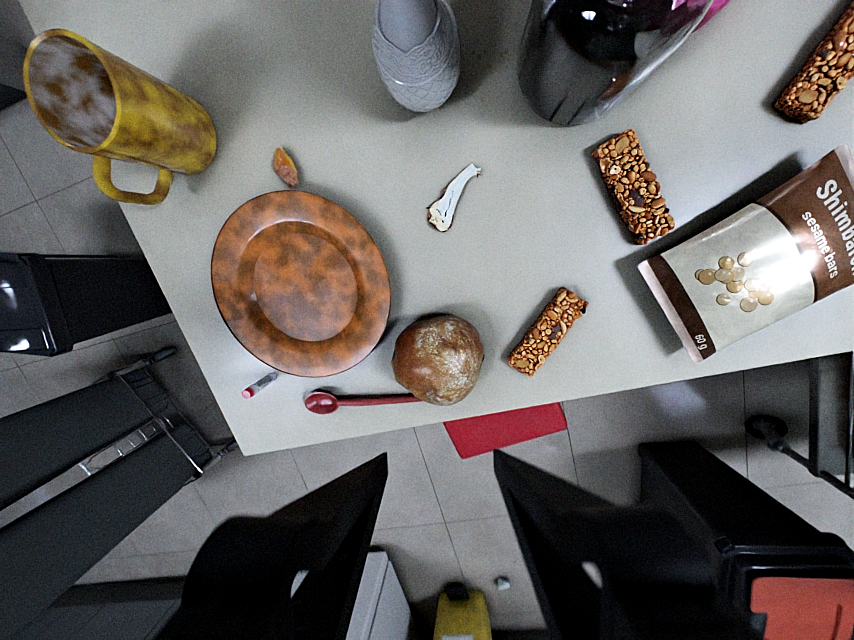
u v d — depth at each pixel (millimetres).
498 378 348
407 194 307
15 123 1107
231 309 348
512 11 257
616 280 304
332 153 305
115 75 222
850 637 658
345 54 280
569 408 1136
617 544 59
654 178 263
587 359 329
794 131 255
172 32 294
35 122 1096
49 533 803
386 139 295
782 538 705
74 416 953
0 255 740
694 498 862
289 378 383
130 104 231
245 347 358
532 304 321
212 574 58
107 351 1336
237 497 1477
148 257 362
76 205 1165
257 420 408
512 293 320
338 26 275
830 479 803
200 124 292
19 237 1235
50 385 1432
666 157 271
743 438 1084
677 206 280
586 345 325
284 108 299
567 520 71
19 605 716
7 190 1184
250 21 283
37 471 839
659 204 267
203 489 1492
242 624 53
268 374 379
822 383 766
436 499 1329
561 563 91
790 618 671
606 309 313
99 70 256
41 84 236
